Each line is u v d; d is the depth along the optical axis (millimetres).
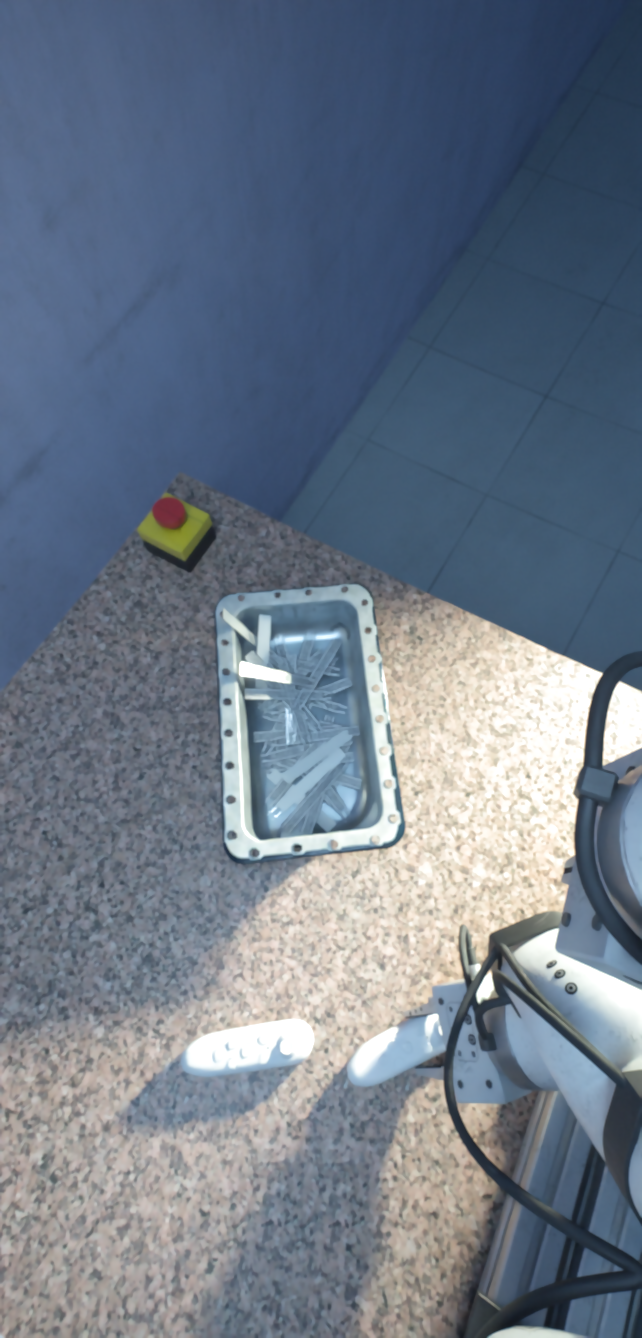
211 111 910
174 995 672
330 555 858
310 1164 627
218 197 989
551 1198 595
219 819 733
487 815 738
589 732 239
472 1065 573
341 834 649
